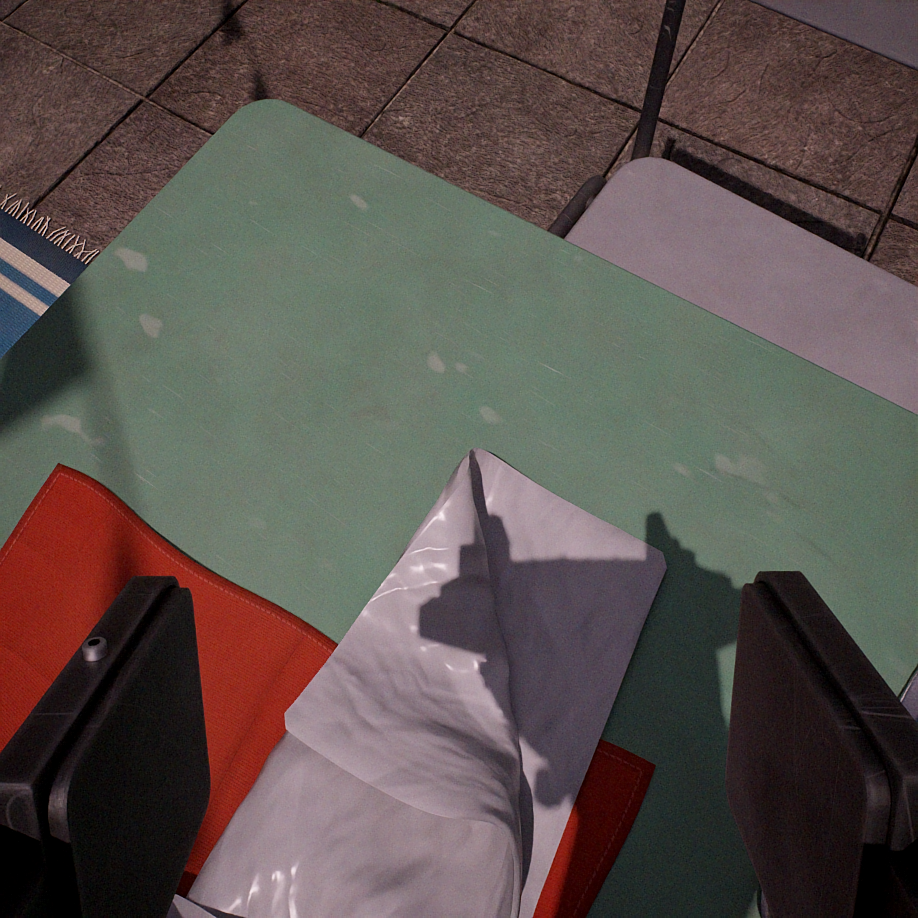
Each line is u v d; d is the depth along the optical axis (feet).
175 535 1.439
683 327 1.572
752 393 1.496
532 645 1.290
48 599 1.397
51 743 0.261
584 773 1.205
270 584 1.386
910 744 0.259
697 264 2.813
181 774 0.354
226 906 1.108
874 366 2.583
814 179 5.005
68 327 1.669
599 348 1.562
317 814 1.145
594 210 2.955
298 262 1.709
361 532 1.419
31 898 0.244
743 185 5.020
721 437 1.459
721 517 1.389
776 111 5.293
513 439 1.484
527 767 1.208
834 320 2.672
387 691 1.217
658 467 1.439
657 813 1.186
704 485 1.418
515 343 1.580
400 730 1.150
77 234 5.192
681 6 2.753
